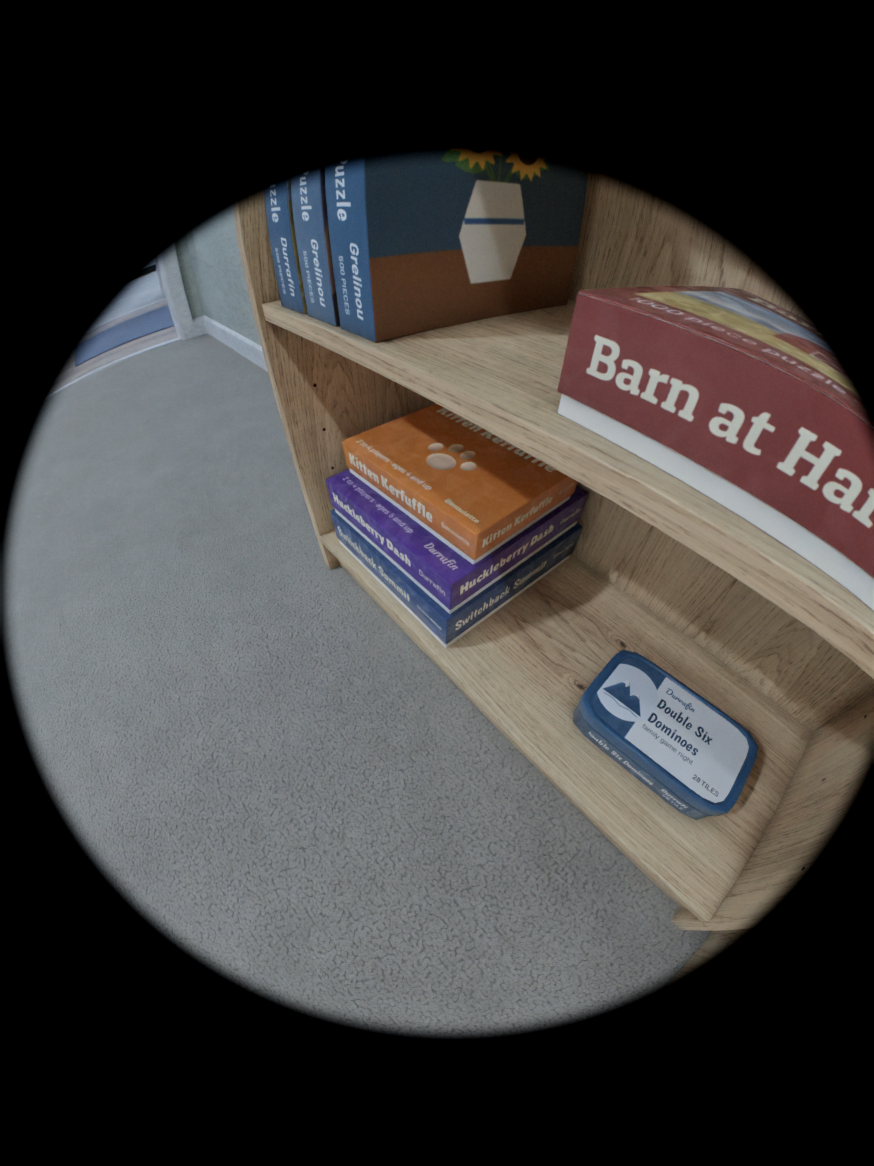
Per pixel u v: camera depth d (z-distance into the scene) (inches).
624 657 18.23
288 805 18.40
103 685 21.74
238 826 17.60
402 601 21.58
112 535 30.19
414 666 23.59
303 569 28.31
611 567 23.23
